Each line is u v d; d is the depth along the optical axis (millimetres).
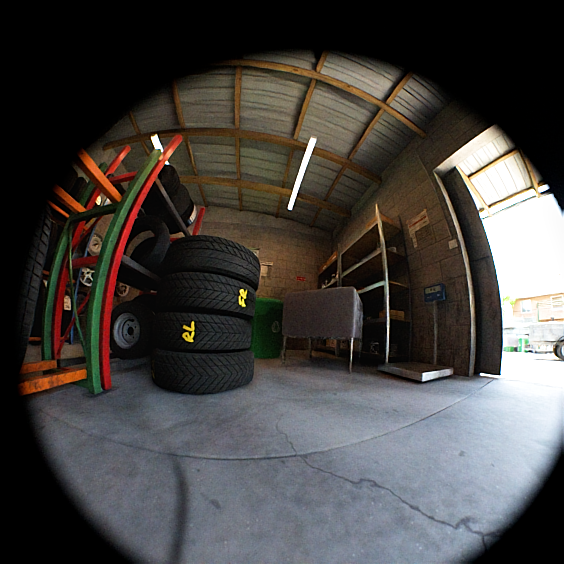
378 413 513
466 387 679
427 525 99
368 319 1738
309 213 3126
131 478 132
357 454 302
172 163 1523
